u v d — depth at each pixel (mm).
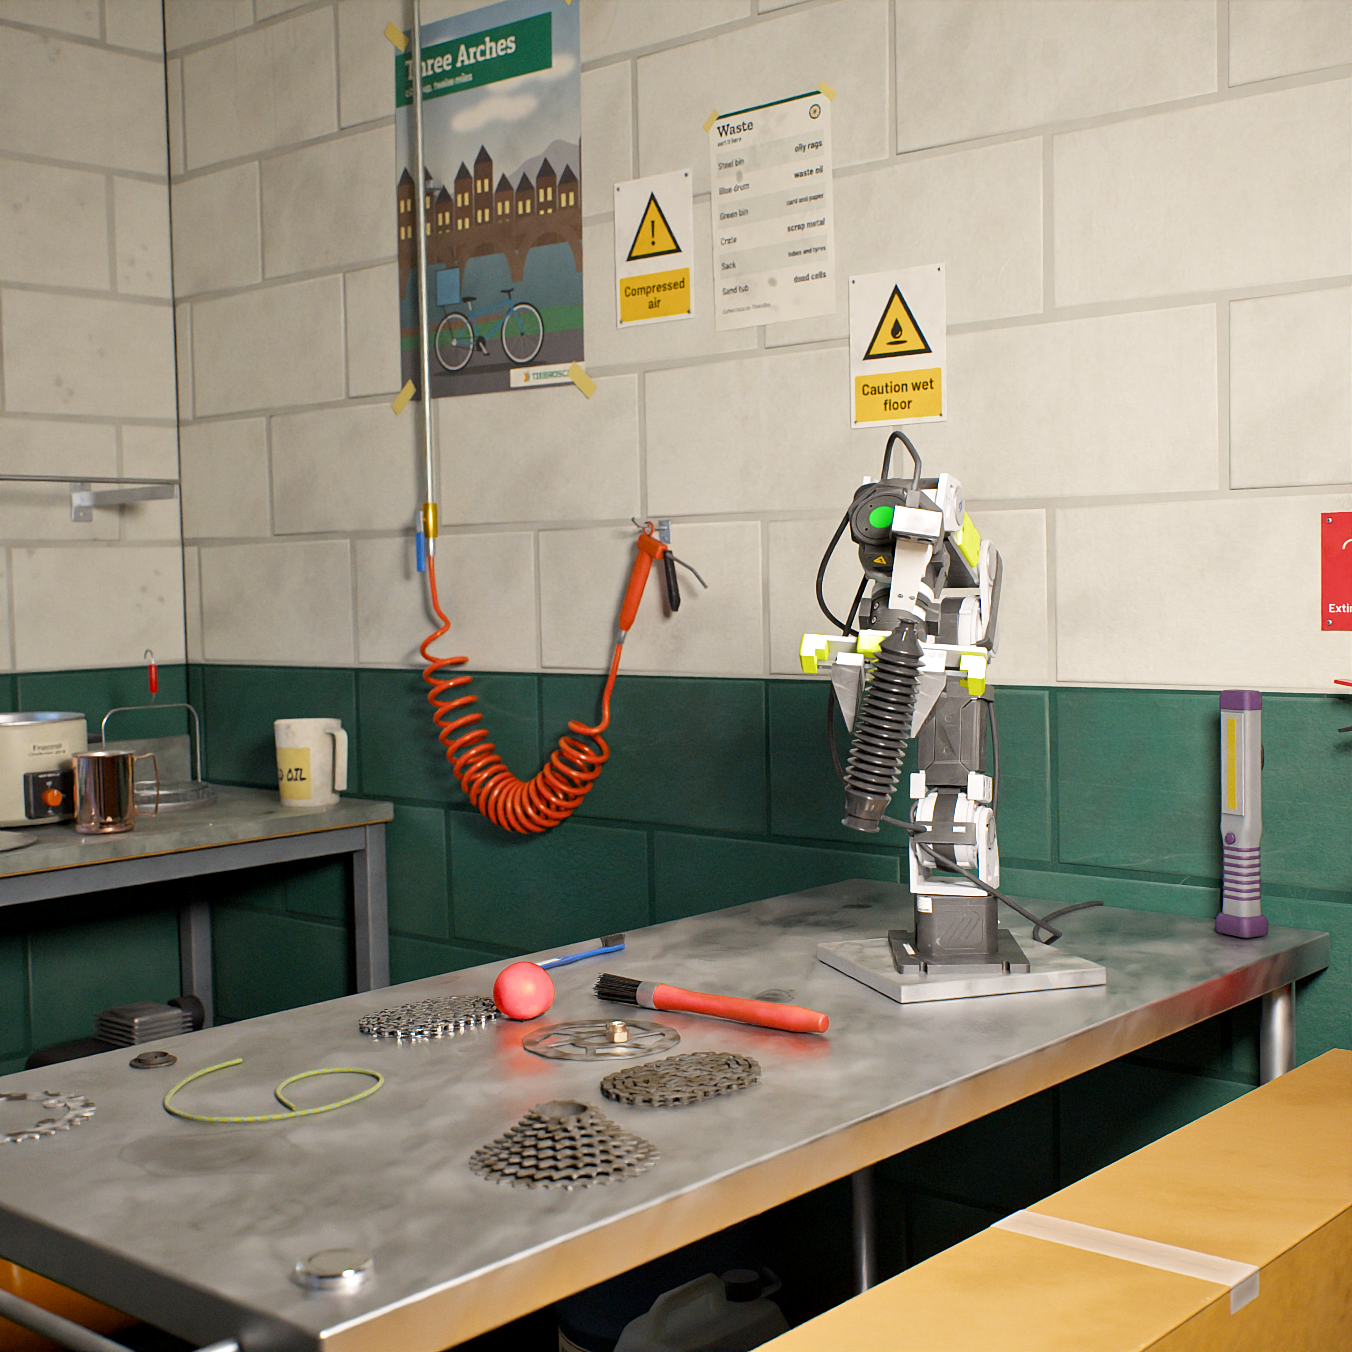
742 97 2546
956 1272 1400
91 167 3333
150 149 3422
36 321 3257
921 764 1864
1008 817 2329
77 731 2908
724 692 2627
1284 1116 1776
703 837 2669
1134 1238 1462
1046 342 2259
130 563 3407
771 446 2548
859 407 2442
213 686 3449
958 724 1854
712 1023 1697
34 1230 1213
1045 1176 2324
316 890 3277
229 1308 1070
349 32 3088
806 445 2508
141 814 2843
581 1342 2421
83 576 3336
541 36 2791
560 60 2767
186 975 3470
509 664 2918
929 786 1881
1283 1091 1861
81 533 3330
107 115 3354
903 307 2388
